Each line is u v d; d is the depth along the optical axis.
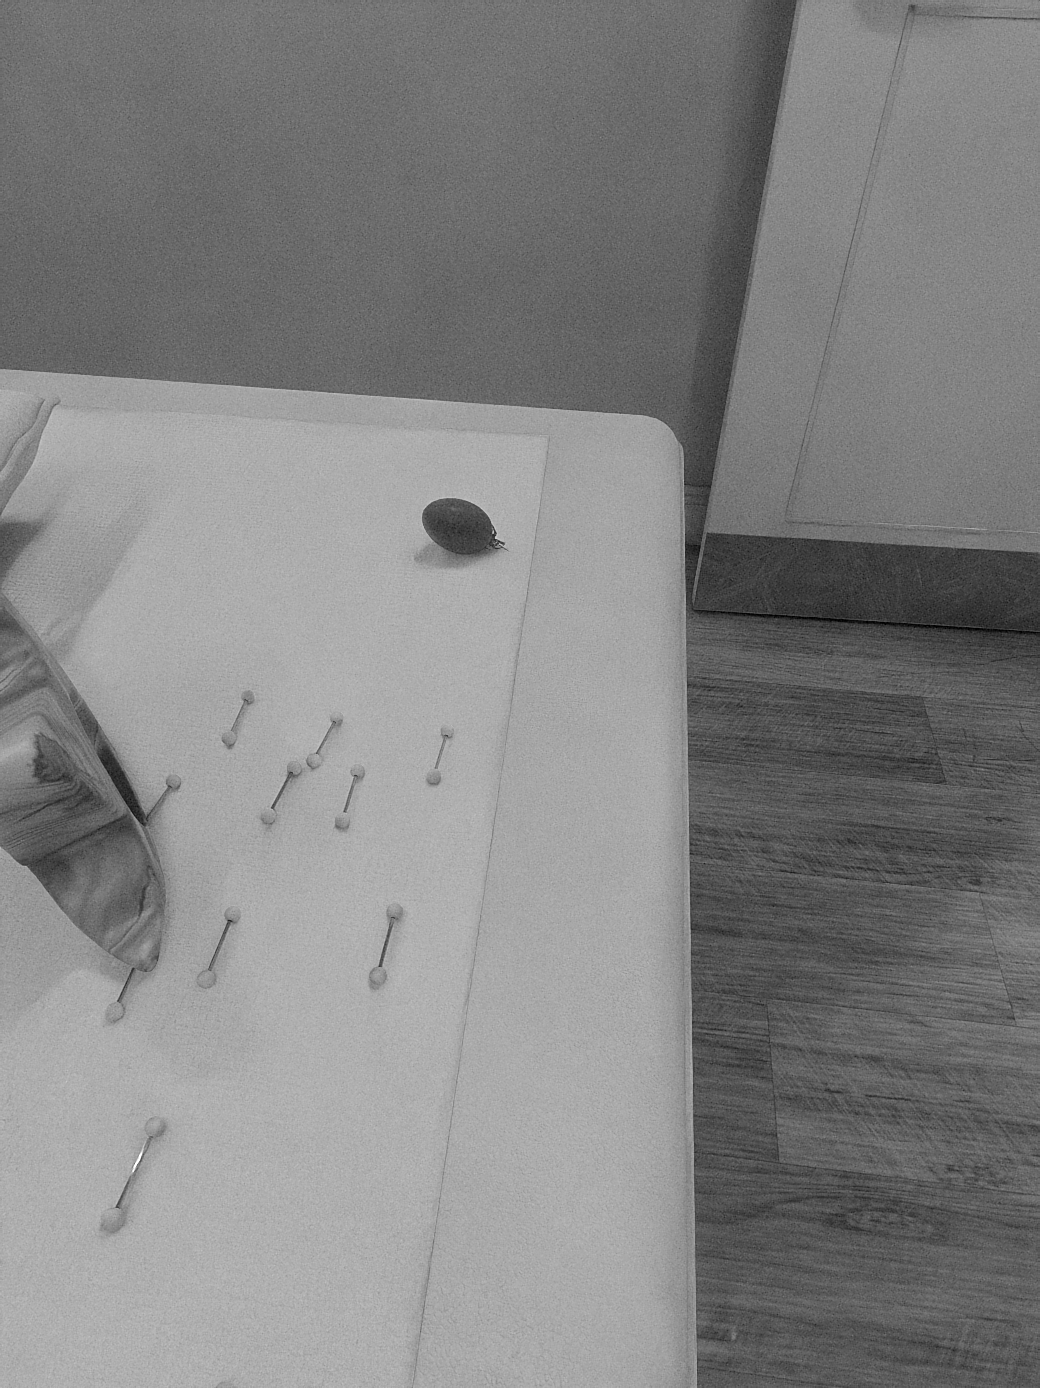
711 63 1.307
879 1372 0.859
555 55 1.321
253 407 0.665
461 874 0.378
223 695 0.450
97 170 1.495
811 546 1.552
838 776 1.392
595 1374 0.258
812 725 1.469
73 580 0.514
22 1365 0.257
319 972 0.345
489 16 1.299
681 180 1.411
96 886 0.338
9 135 1.474
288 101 1.398
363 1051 0.323
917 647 1.612
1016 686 1.545
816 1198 0.966
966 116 1.127
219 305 1.623
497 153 1.414
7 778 0.283
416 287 1.564
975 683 1.548
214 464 0.606
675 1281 0.285
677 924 0.379
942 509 1.488
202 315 1.638
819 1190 0.972
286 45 1.350
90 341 1.695
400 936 0.356
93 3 1.341
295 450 0.622
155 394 0.676
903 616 1.635
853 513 1.506
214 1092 0.312
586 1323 0.267
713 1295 0.901
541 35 1.307
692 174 1.403
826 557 1.565
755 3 1.256
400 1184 0.292
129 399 0.670
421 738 0.432
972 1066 1.072
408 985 0.342
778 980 1.146
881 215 1.207
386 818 0.398
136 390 0.680
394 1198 0.289
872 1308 0.896
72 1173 0.293
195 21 1.342
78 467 0.600
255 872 0.376
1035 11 1.053
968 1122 1.026
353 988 0.340
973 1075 1.064
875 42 1.084
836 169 1.176
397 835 0.391
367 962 0.348
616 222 1.461
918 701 1.514
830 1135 1.013
